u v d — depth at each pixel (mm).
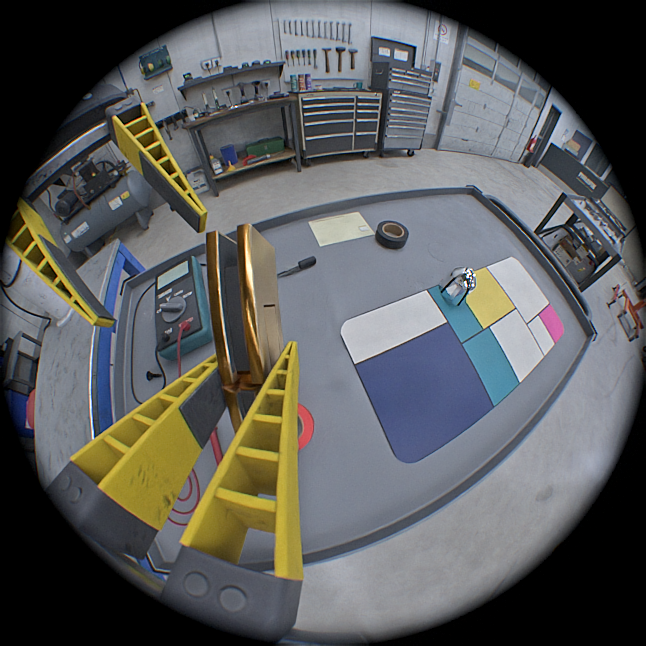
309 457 204
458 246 344
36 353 858
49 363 230
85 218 1237
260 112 1651
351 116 1668
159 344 231
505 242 357
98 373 248
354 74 1445
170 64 745
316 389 240
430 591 442
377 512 170
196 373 75
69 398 201
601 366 887
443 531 638
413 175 2082
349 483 189
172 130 1388
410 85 1404
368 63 1334
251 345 76
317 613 423
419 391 231
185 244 1618
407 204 404
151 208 2035
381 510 171
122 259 416
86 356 241
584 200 688
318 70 1339
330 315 283
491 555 485
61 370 225
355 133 1856
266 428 53
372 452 204
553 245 839
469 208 411
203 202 1950
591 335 226
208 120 1205
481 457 185
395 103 1580
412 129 1932
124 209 1466
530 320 265
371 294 297
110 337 312
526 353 240
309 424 204
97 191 1176
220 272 75
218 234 73
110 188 1257
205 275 327
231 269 77
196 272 293
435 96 1775
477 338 258
